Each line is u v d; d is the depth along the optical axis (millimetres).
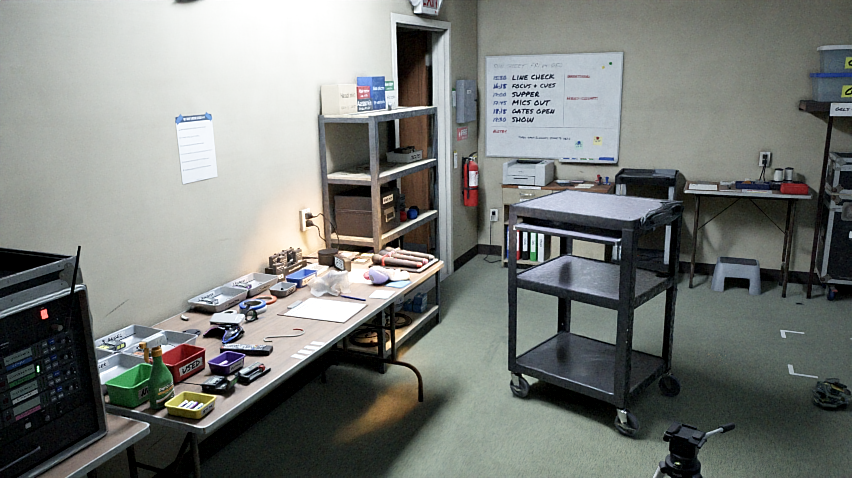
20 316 1625
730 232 5460
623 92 5546
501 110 5990
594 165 5780
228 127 3016
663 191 5598
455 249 5846
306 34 3519
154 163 2635
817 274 5078
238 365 2256
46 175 2213
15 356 1618
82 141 2329
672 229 3392
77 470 1697
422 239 5781
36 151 2174
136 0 2494
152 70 2589
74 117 2292
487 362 4012
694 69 5290
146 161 2597
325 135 3767
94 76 2353
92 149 2368
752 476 2840
